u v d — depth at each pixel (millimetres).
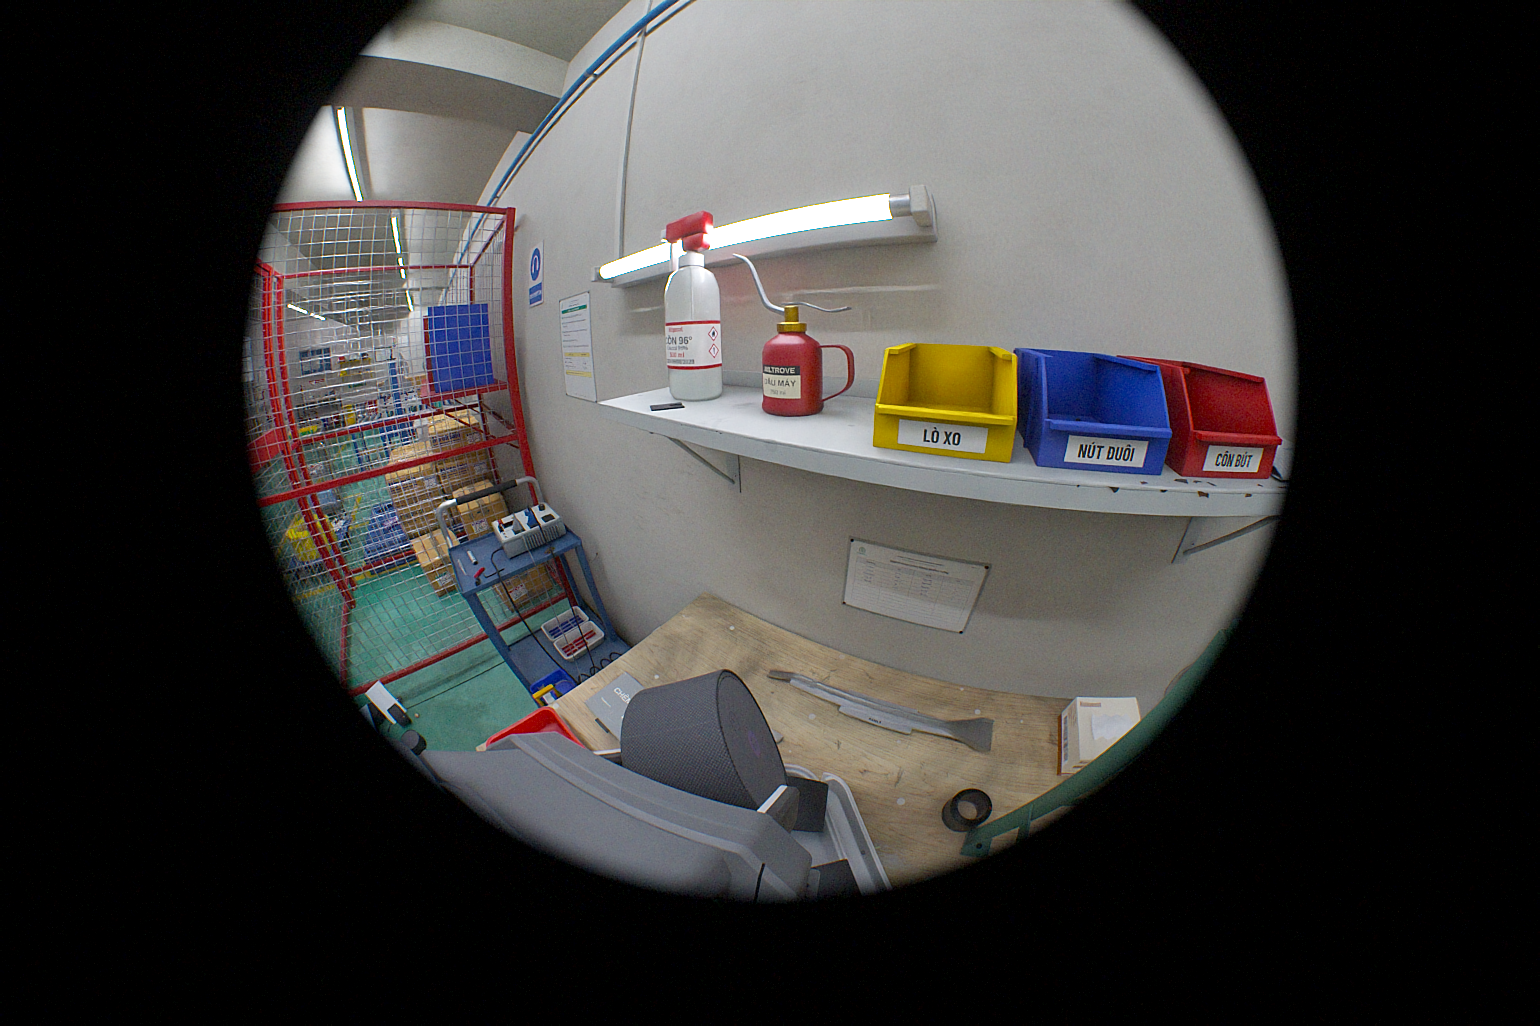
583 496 992
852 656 479
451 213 1749
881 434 238
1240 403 97
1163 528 208
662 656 477
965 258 328
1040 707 262
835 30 330
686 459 638
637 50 551
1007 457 189
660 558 778
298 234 741
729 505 593
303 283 1078
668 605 822
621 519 856
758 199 461
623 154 609
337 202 387
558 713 304
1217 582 135
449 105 599
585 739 272
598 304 741
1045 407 177
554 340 928
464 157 1156
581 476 966
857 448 242
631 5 568
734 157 471
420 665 563
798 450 256
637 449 733
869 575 454
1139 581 222
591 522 1002
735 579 627
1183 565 180
